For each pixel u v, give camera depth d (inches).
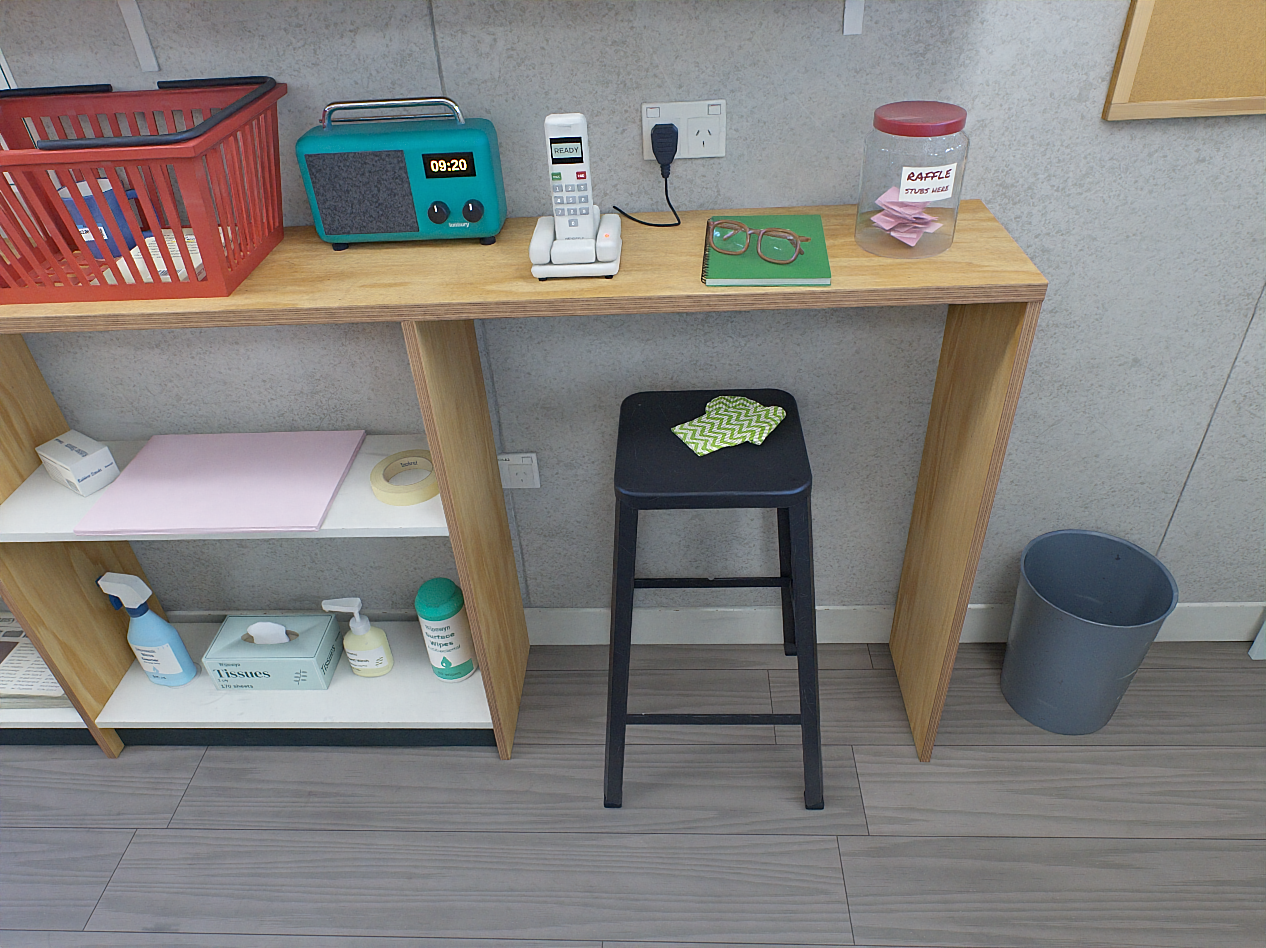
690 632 71.08
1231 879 53.95
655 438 50.73
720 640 71.48
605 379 57.92
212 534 52.11
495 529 60.42
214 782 63.79
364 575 69.58
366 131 44.84
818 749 56.58
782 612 68.49
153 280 43.52
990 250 43.41
